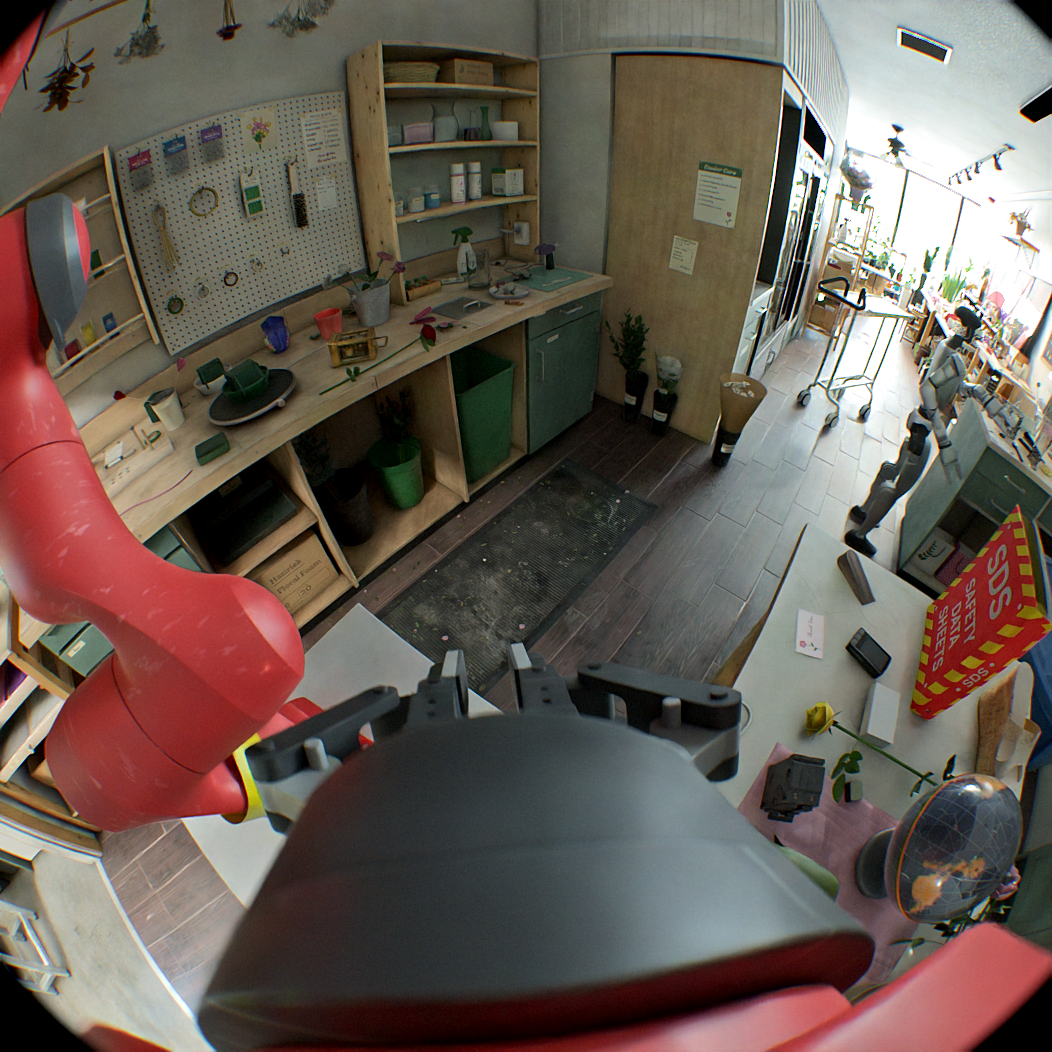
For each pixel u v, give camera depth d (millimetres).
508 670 1490
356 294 1347
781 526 1954
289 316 1429
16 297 97
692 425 2402
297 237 1260
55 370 685
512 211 1913
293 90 873
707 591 1710
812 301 3461
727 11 797
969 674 381
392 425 1707
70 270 129
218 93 680
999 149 1112
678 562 1819
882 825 372
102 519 188
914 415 1403
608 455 2323
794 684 562
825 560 727
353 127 1119
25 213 76
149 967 403
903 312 2158
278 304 1384
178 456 950
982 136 1147
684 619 1622
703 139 1364
